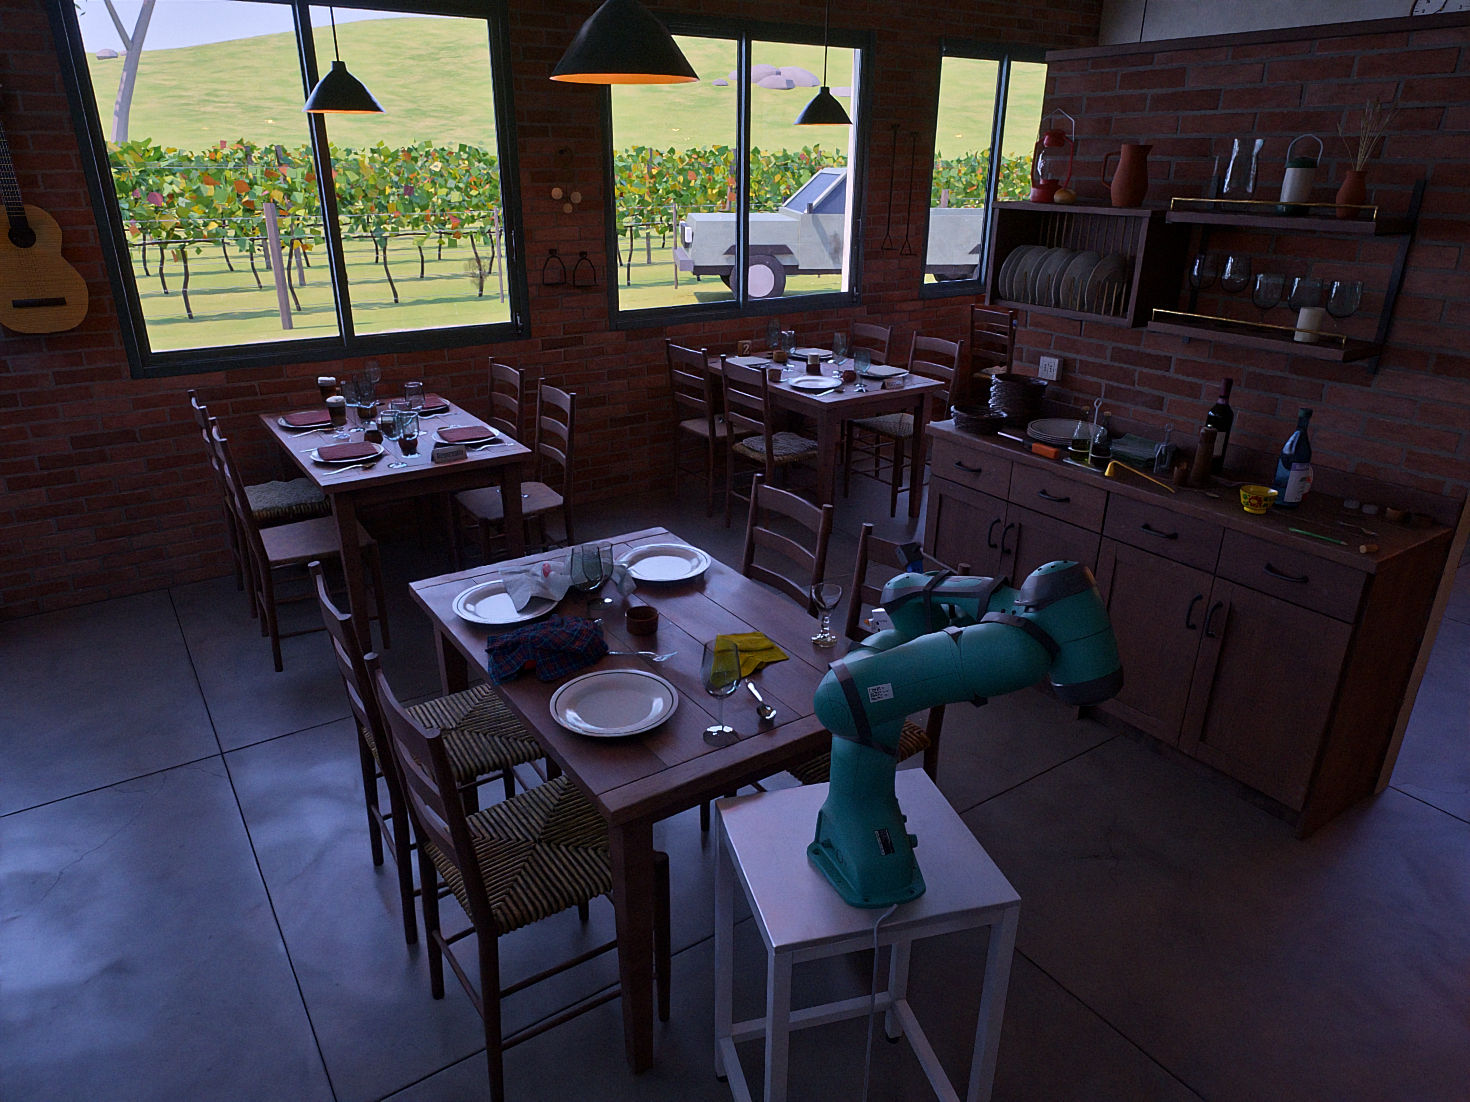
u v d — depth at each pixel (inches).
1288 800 110.13
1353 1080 82.22
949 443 142.34
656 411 219.09
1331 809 113.22
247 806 115.85
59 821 113.06
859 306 242.54
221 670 146.09
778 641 92.37
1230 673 113.14
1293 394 116.79
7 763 123.67
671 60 72.53
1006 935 63.34
